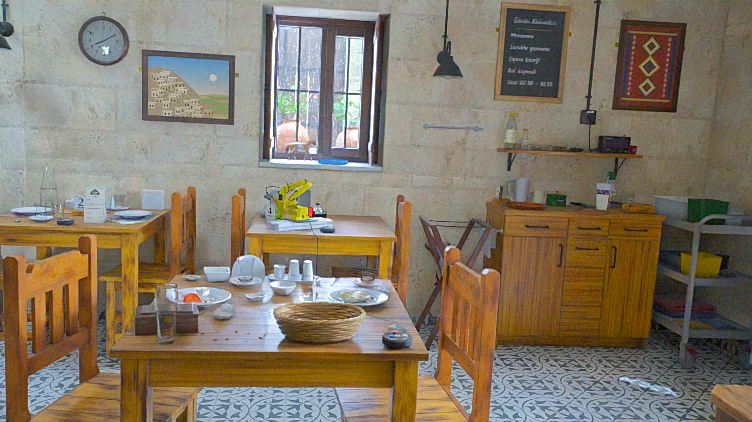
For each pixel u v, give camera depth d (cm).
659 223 397.0
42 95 389.6
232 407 298.5
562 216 388.9
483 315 189.3
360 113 449.0
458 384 338.7
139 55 391.9
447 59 391.8
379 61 436.7
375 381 168.4
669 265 417.1
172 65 393.0
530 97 417.0
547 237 391.2
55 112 391.7
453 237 427.6
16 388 181.1
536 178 427.9
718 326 389.2
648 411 318.2
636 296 402.2
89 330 215.1
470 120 418.0
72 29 386.2
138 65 392.7
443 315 225.1
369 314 197.2
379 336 176.9
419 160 418.1
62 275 198.3
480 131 419.6
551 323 399.0
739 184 406.1
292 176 411.3
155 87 393.8
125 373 160.2
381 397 210.2
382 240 339.0
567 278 396.0
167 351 158.5
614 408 319.4
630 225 395.3
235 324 181.2
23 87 388.0
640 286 401.5
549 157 426.8
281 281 220.4
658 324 449.9
